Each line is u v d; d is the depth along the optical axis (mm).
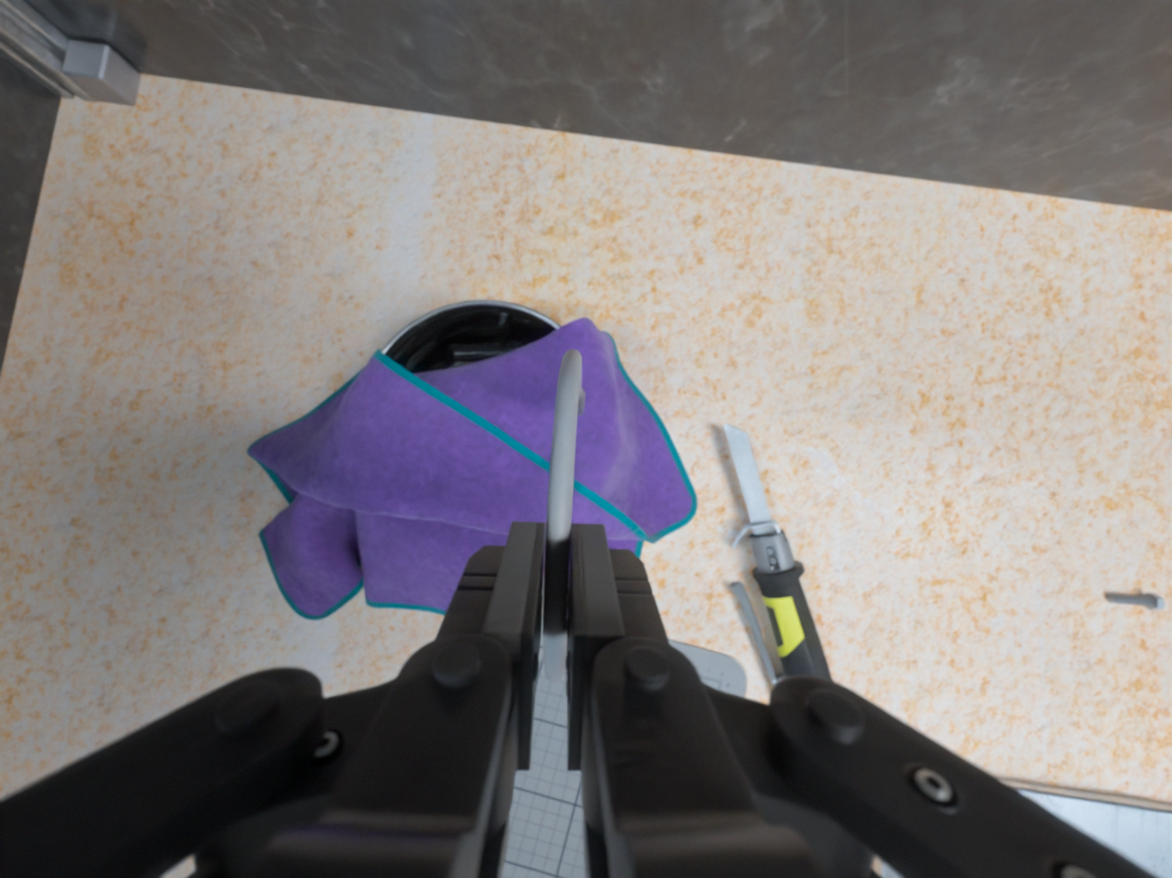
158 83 364
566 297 354
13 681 335
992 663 338
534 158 362
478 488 273
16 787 330
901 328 354
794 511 345
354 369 350
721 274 356
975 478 347
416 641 337
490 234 357
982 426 349
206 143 361
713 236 358
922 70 273
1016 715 336
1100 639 339
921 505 345
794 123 324
